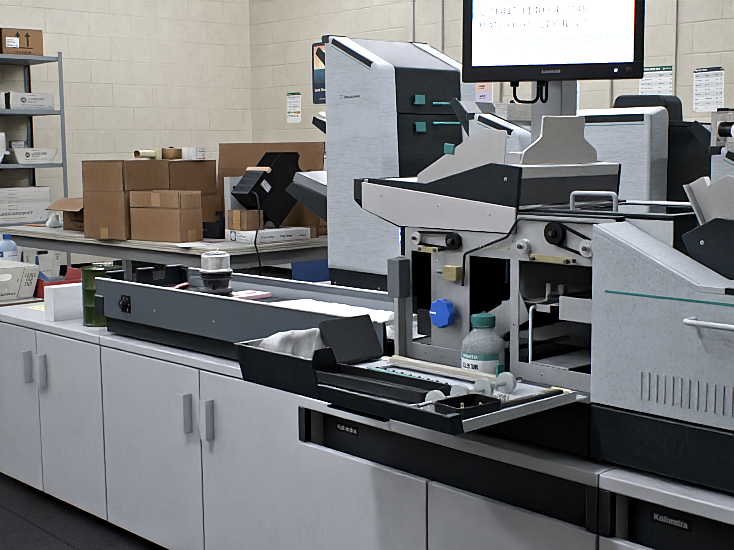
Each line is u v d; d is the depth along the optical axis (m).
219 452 2.635
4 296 3.708
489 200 1.958
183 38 9.878
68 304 3.289
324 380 1.832
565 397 1.706
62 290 3.267
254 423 2.522
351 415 2.137
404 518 2.049
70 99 9.169
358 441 2.210
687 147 2.992
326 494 2.221
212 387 2.631
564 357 1.953
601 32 2.163
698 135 2.860
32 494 3.489
